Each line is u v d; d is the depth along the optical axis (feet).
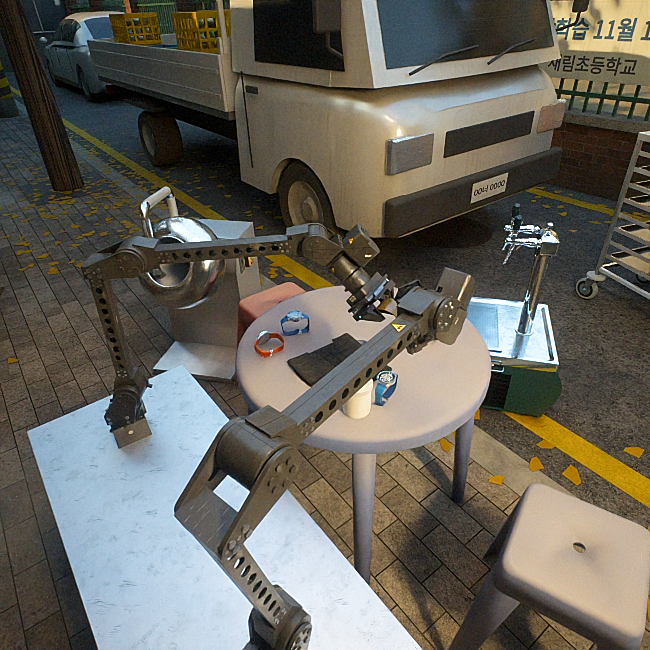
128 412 4.046
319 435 3.498
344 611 3.014
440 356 4.179
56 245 11.953
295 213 10.832
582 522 3.621
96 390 7.342
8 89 26.513
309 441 3.557
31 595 4.791
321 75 8.347
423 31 7.757
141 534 3.503
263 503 1.693
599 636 3.116
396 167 7.952
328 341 4.420
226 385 7.335
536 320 6.832
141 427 4.219
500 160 9.619
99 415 4.546
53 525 5.436
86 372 7.715
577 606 3.133
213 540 1.615
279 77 9.339
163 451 4.151
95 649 4.367
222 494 3.765
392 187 8.331
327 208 9.522
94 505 3.722
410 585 4.746
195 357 7.788
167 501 3.729
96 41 17.139
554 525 3.608
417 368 4.055
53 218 13.489
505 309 7.098
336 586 3.144
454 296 2.708
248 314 6.306
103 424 4.446
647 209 7.529
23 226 13.095
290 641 2.382
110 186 15.778
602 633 3.095
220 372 7.448
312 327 4.619
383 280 3.511
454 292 2.714
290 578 3.198
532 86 9.337
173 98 13.565
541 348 6.292
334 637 2.893
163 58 12.971
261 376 4.038
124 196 14.902
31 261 11.233
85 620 4.577
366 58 7.499
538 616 4.470
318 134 8.864
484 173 9.334
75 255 11.425
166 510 3.663
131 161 18.257
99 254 3.464
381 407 3.683
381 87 7.581
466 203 9.343
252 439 1.722
